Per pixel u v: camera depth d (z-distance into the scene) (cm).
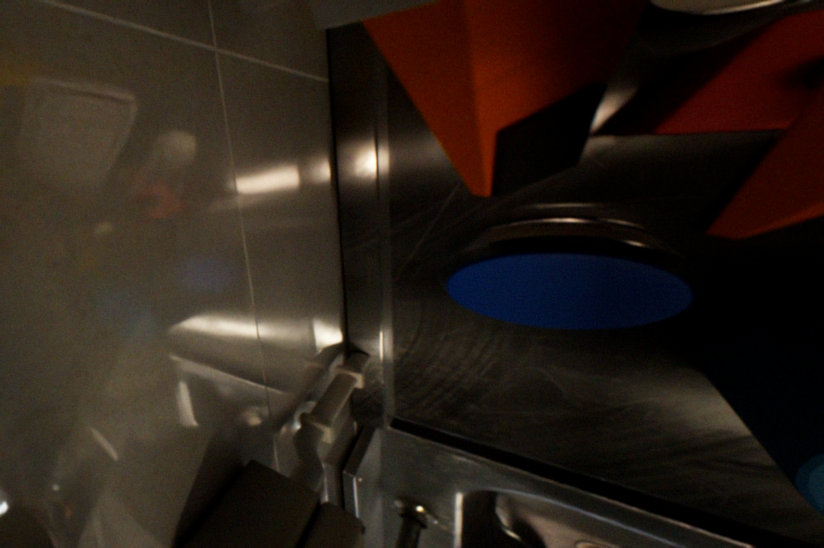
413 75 6.0
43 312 13.5
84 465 15.2
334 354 38.5
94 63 14.6
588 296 21.0
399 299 38.1
